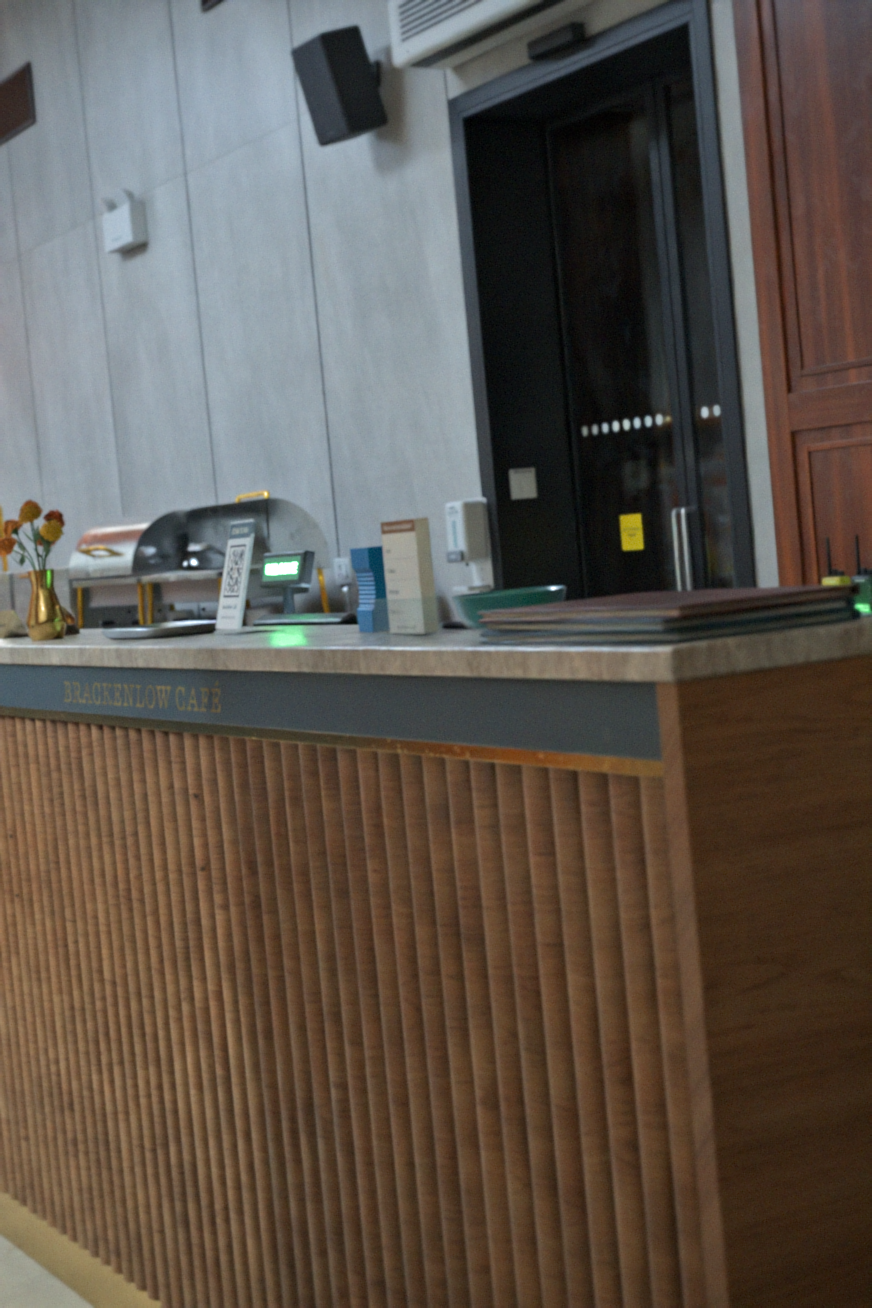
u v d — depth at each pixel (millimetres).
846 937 1825
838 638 1820
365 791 2253
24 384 9235
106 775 2953
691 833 1736
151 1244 2990
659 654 1740
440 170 5996
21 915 3341
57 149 8589
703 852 1743
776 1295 1784
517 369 5943
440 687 2076
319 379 6784
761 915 1775
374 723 2206
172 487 7923
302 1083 2476
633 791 1829
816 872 1807
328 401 6746
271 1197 2607
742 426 4928
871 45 4442
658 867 1796
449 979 2137
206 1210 2781
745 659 1766
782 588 1937
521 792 1995
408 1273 2283
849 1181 1827
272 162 6913
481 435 5932
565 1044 1967
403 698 2145
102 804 2960
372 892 2261
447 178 5968
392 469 6426
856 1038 1831
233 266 7255
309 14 6582
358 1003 2342
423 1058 2219
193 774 2664
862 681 1834
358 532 6662
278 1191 2569
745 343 4894
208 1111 2735
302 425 6925
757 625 1830
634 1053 1857
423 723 2114
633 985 1846
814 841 1806
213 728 2580
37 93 8720
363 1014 2311
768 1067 1779
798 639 1796
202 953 2716
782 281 4771
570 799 1913
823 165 4611
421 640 2219
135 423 8174
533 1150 2024
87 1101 3151
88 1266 3281
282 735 2410
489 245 5893
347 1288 2444
